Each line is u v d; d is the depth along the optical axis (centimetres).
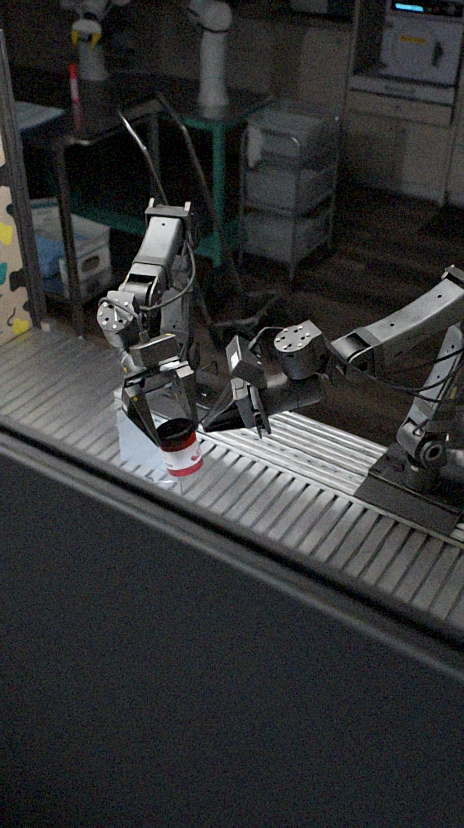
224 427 132.2
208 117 371.8
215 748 64.5
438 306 129.8
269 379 128.4
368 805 56.3
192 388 132.6
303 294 401.7
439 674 45.7
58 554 63.2
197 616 56.6
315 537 150.2
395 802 54.3
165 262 143.0
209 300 384.3
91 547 60.0
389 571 143.8
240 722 60.4
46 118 327.1
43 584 67.1
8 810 101.9
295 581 50.4
